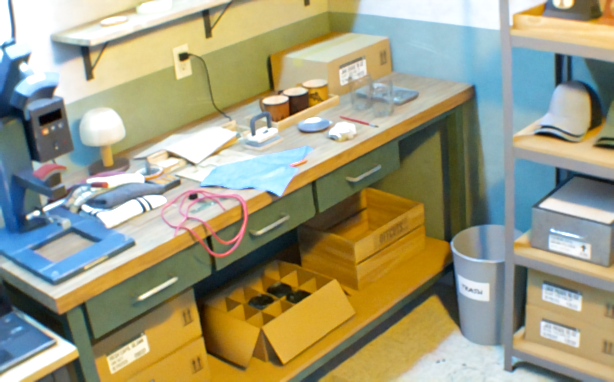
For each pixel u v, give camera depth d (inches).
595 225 103.31
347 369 124.76
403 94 121.05
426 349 127.15
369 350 128.58
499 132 125.16
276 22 131.25
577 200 109.40
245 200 95.51
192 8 106.64
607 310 106.81
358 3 134.19
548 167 121.42
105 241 87.81
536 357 115.24
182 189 100.15
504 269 119.61
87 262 83.93
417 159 138.19
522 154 104.84
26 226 90.76
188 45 119.75
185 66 119.90
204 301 128.82
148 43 114.59
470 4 120.06
